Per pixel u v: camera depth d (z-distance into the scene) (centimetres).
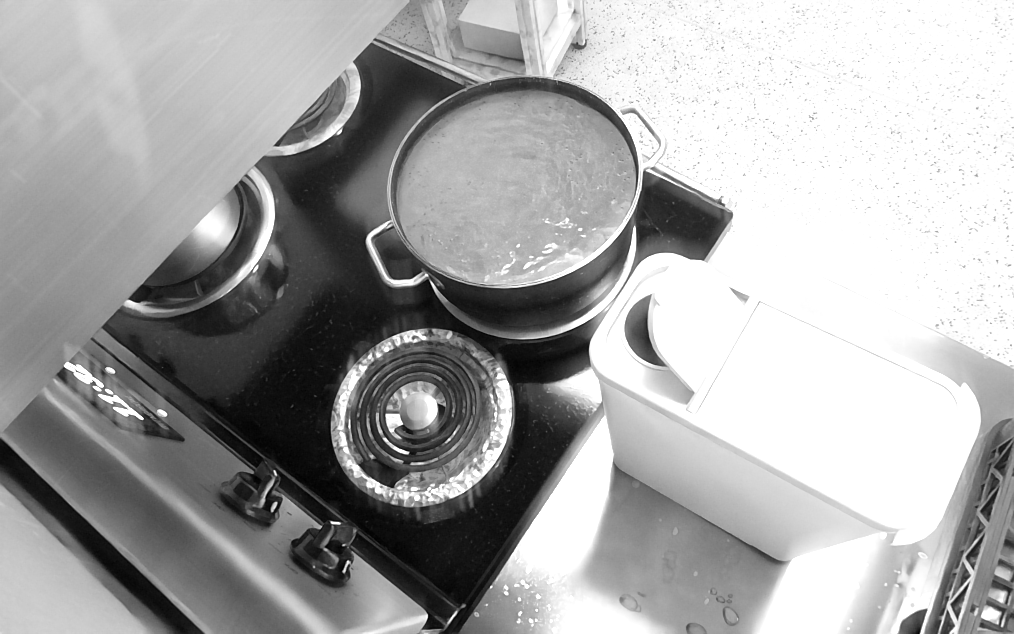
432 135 84.3
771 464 46.9
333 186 97.5
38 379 19.7
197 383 87.6
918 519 44.3
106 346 88.2
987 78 197.7
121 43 17.1
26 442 56.5
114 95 17.6
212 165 21.0
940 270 176.2
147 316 92.4
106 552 59.4
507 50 202.1
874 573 67.8
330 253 93.0
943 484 45.6
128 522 52.5
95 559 56.1
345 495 79.1
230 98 20.4
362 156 99.1
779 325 51.0
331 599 52.5
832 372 49.1
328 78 23.1
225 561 50.6
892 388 48.0
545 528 73.7
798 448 47.2
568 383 81.1
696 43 217.1
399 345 85.6
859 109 199.2
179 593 49.8
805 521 53.7
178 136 19.6
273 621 48.2
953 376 74.6
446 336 85.1
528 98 84.7
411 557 75.3
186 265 89.8
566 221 76.8
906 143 192.6
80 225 18.5
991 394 73.3
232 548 51.4
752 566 69.5
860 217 185.2
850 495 45.6
